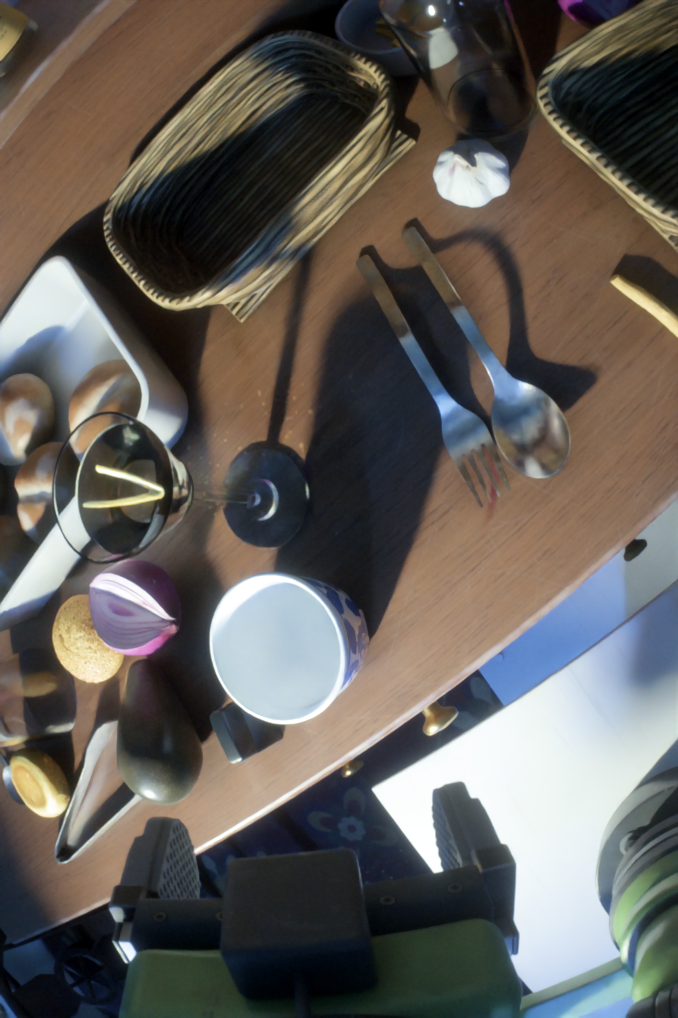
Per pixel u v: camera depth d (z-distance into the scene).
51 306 0.521
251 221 0.478
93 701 0.532
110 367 0.470
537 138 0.399
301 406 0.461
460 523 0.415
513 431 0.399
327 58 0.403
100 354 0.531
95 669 0.496
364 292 0.446
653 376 0.369
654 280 0.369
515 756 0.557
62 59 0.256
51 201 0.451
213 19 0.388
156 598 0.447
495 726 0.566
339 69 0.407
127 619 0.459
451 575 0.416
